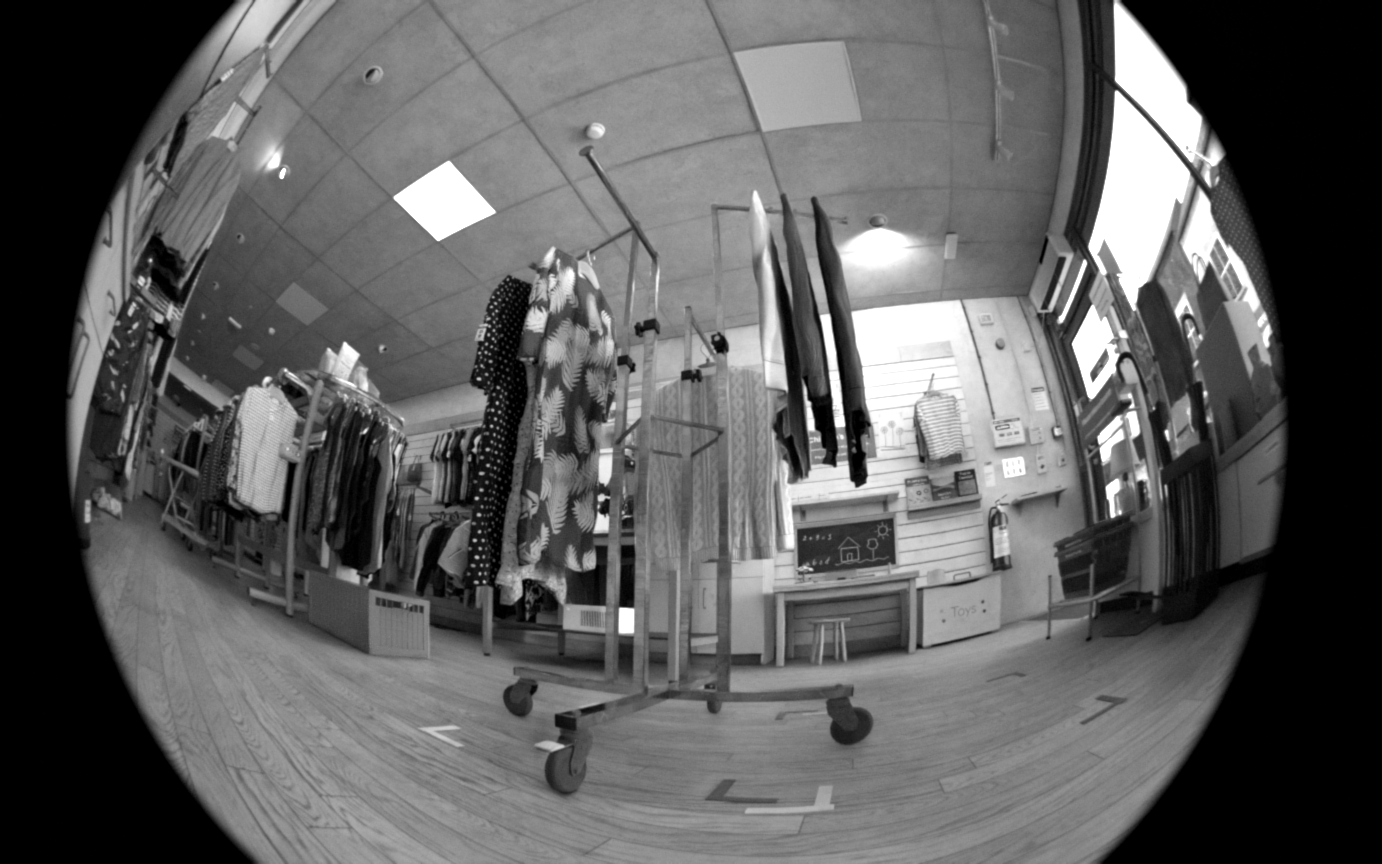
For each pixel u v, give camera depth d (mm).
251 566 3144
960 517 2979
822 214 1047
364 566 1743
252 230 2288
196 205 753
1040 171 1994
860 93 1926
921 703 1040
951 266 3190
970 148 2074
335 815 199
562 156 2486
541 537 1166
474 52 1627
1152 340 1158
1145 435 907
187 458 2231
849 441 1129
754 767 735
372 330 4097
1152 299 1076
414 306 3802
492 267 3427
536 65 1815
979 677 1144
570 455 1346
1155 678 263
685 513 1294
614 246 3282
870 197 2691
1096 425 1402
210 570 1377
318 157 1953
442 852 244
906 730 809
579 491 1348
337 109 1640
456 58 1634
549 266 1355
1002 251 2885
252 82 697
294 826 111
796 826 422
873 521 3214
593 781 637
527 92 1989
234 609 938
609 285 3704
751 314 4051
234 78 309
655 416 1118
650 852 364
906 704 1078
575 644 3618
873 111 2030
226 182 930
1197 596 331
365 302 3654
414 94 1788
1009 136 1843
